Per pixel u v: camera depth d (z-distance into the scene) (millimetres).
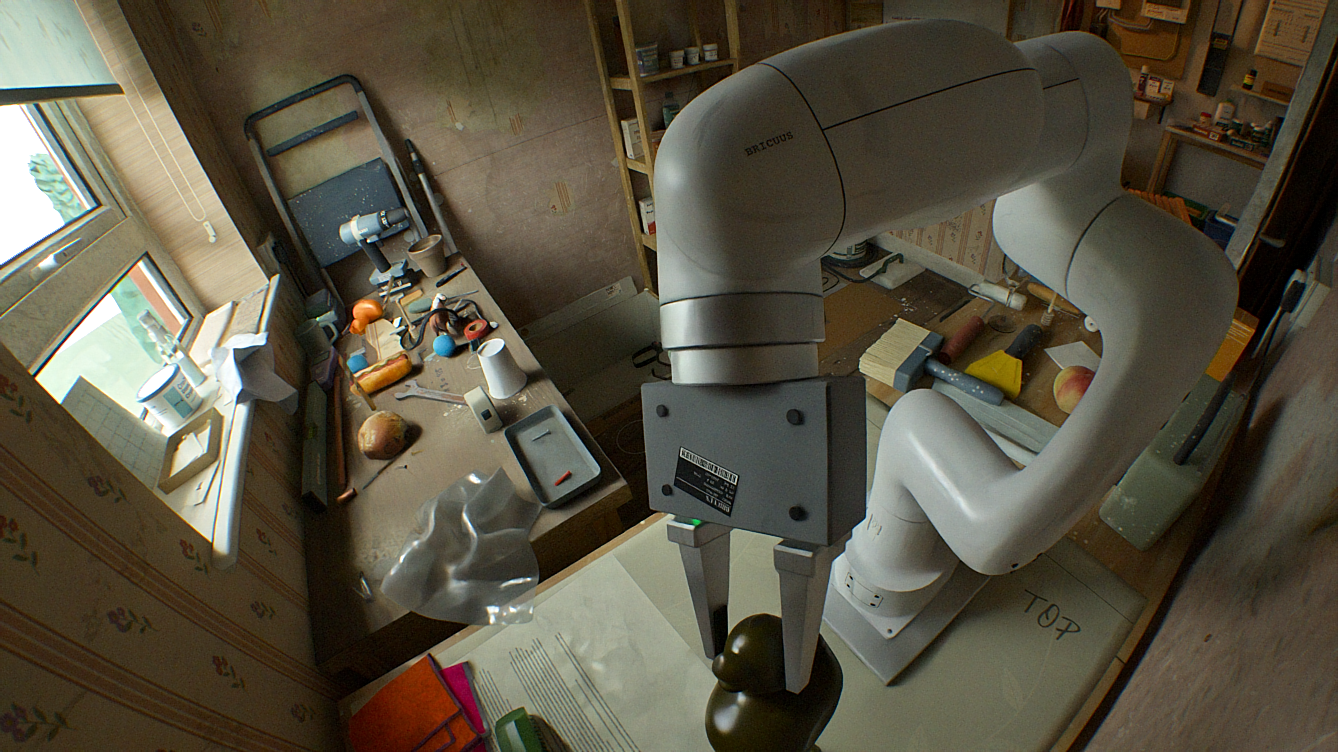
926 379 815
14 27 384
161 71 780
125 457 566
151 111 770
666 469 255
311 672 564
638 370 2184
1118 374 227
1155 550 522
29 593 223
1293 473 340
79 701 224
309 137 1206
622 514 1680
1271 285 1147
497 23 1389
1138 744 300
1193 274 191
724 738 243
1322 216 756
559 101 1658
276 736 423
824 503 197
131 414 623
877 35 149
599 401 2076
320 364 1105
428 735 486
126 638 300
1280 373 579
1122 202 228
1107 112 199
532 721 511
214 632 422
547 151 1741
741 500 225
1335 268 502
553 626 597
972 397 765
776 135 147
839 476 200
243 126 1120
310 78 1167
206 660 387
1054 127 198
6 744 157
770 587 600
